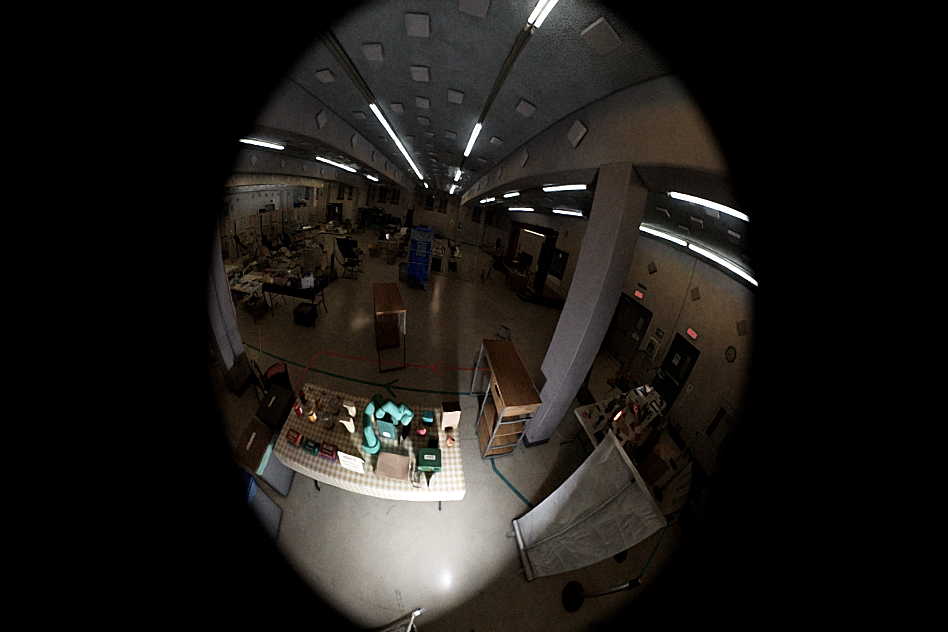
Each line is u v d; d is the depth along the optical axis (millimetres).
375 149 4892
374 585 579
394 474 1027
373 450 1082
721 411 1251
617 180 1185
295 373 1804
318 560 462
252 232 3983
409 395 2533
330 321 3113
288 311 2682
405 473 1067
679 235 2468
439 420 1586
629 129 920
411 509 1315
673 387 3137
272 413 814
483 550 1147
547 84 1374
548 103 1722
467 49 1112
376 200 14719
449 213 17237
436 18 676
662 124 576
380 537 964
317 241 7654
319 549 546
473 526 1343
